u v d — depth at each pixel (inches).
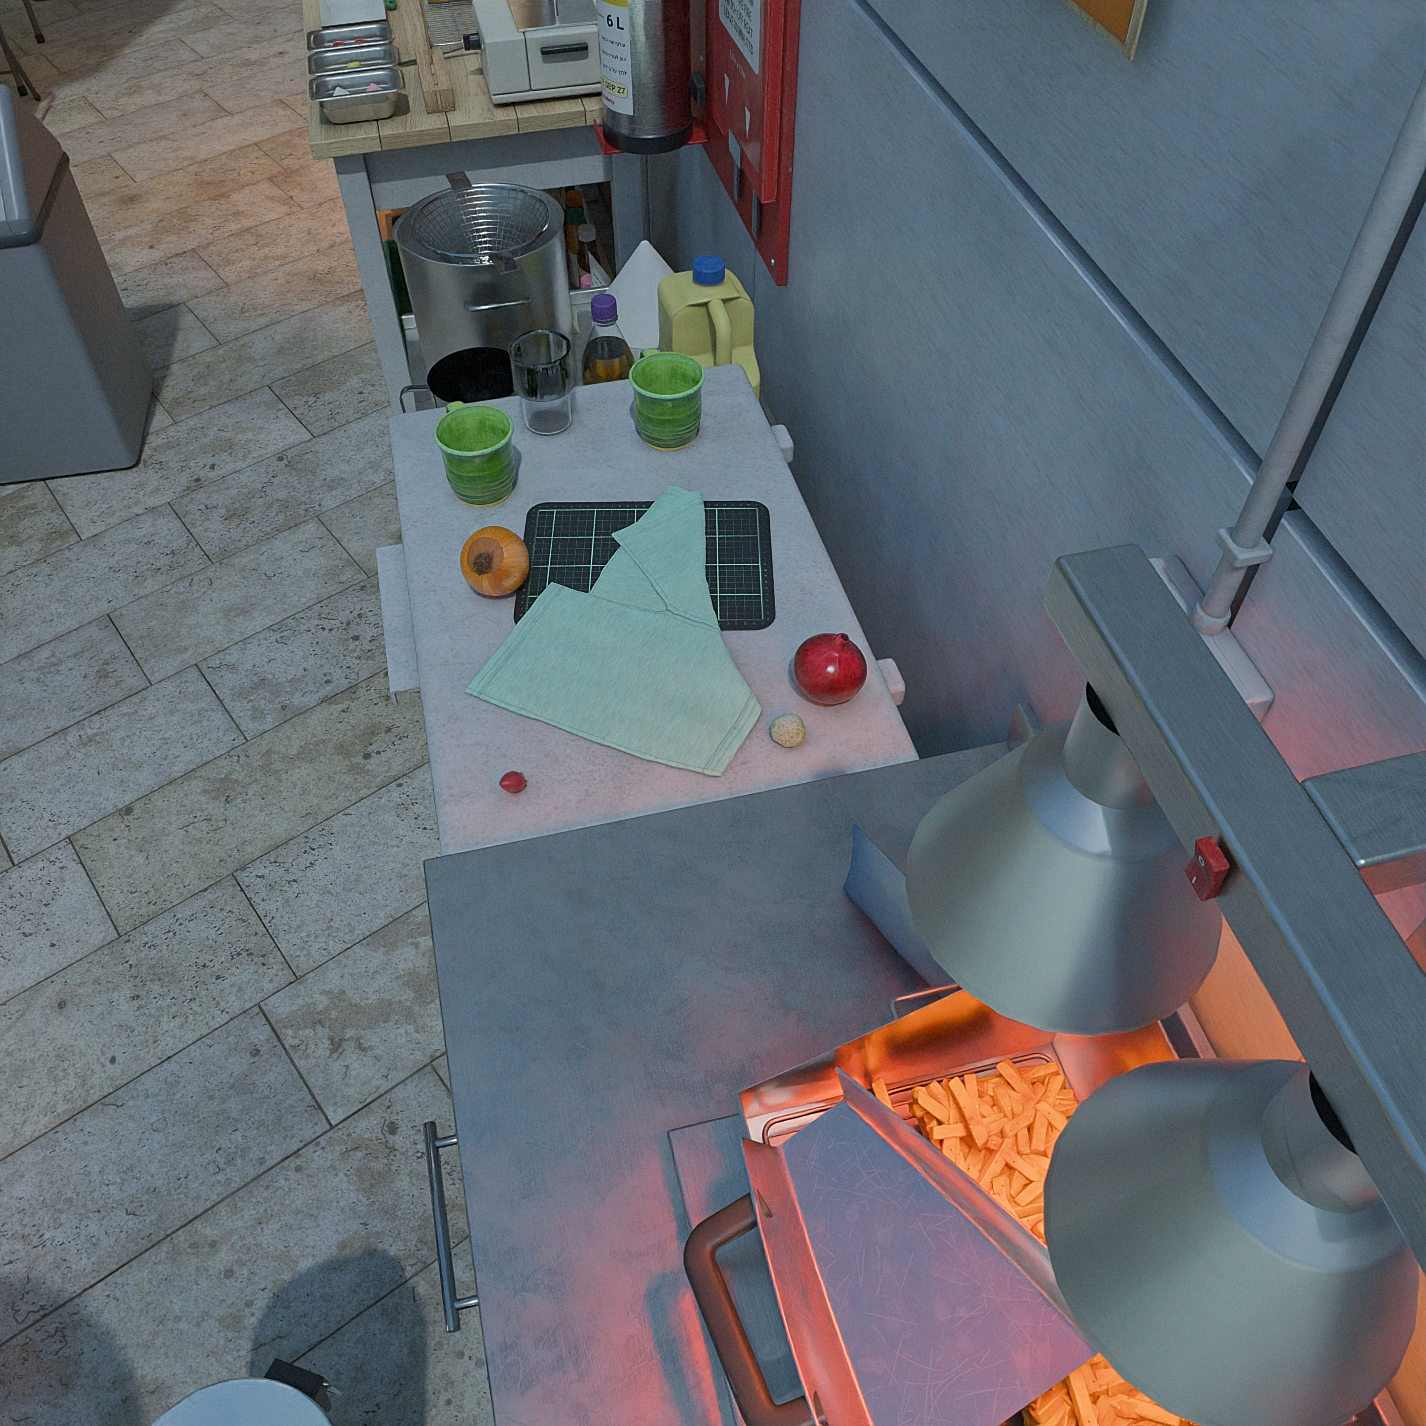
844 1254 33.39
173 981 79.59
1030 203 43.17
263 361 124.01
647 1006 41.08
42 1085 74.91
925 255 52.98
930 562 59.85
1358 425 28.92
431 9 102.59
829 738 50.37
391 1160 72.15
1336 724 31.90
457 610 55.08
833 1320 32.51
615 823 45.81
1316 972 15.13
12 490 111.39
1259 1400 17.47
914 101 50.77
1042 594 48.16
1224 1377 17.45
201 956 80.77
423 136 89.58
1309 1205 16.14
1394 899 30.84
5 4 189.79
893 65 52.15
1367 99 26.39
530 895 43.83
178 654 98.13
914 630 64.13
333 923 82.42
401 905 83.32
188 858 85.71
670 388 62.73
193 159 152.88
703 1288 32.40
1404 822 16.56
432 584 56.15
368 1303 66.97
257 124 158.98
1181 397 36.08
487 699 51.56
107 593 102.64
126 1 188.83
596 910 43.44
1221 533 33.55
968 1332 31.09
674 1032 40.48
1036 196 43.51
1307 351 30.18
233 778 90.19
